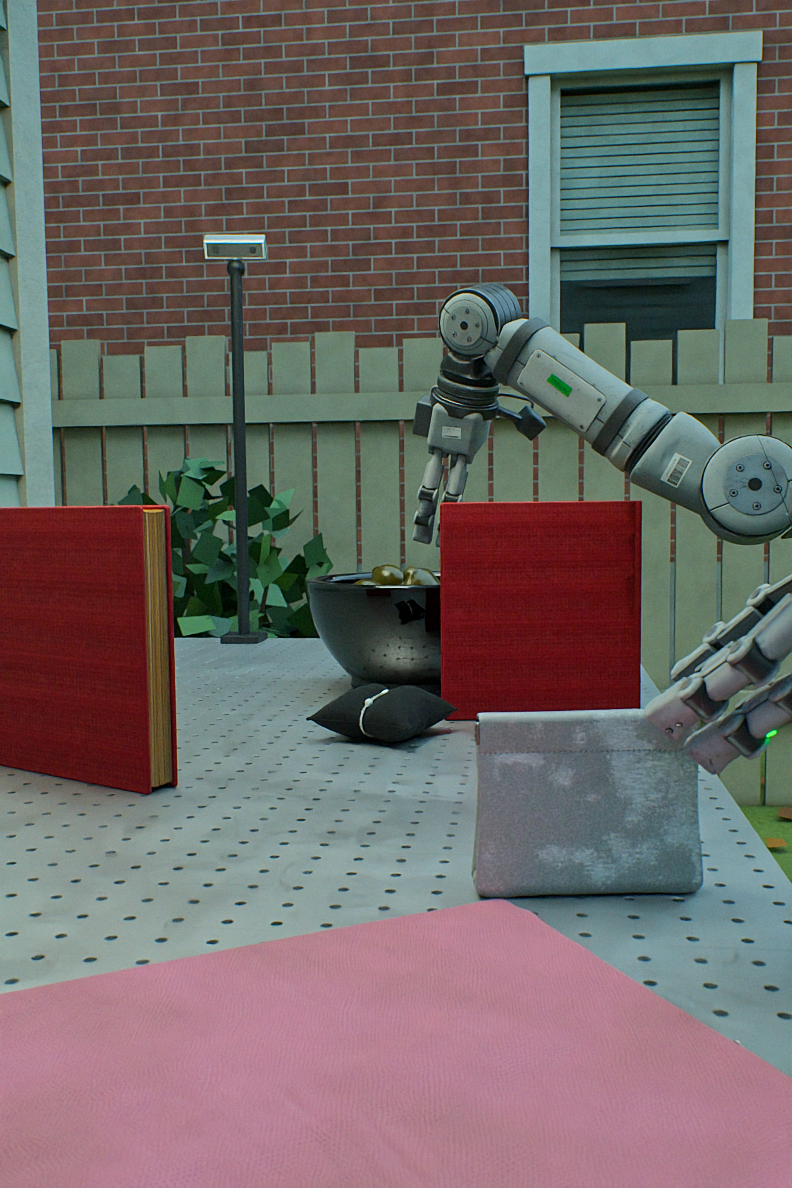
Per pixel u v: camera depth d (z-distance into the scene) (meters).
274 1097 0.376
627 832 0.573
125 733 0.793
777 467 0.969
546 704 1.047
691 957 0.495
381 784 0.808
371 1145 0.349
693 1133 0.355
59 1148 0.350
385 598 1.126
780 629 0.475
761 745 0.497
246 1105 0.372
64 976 0.483
